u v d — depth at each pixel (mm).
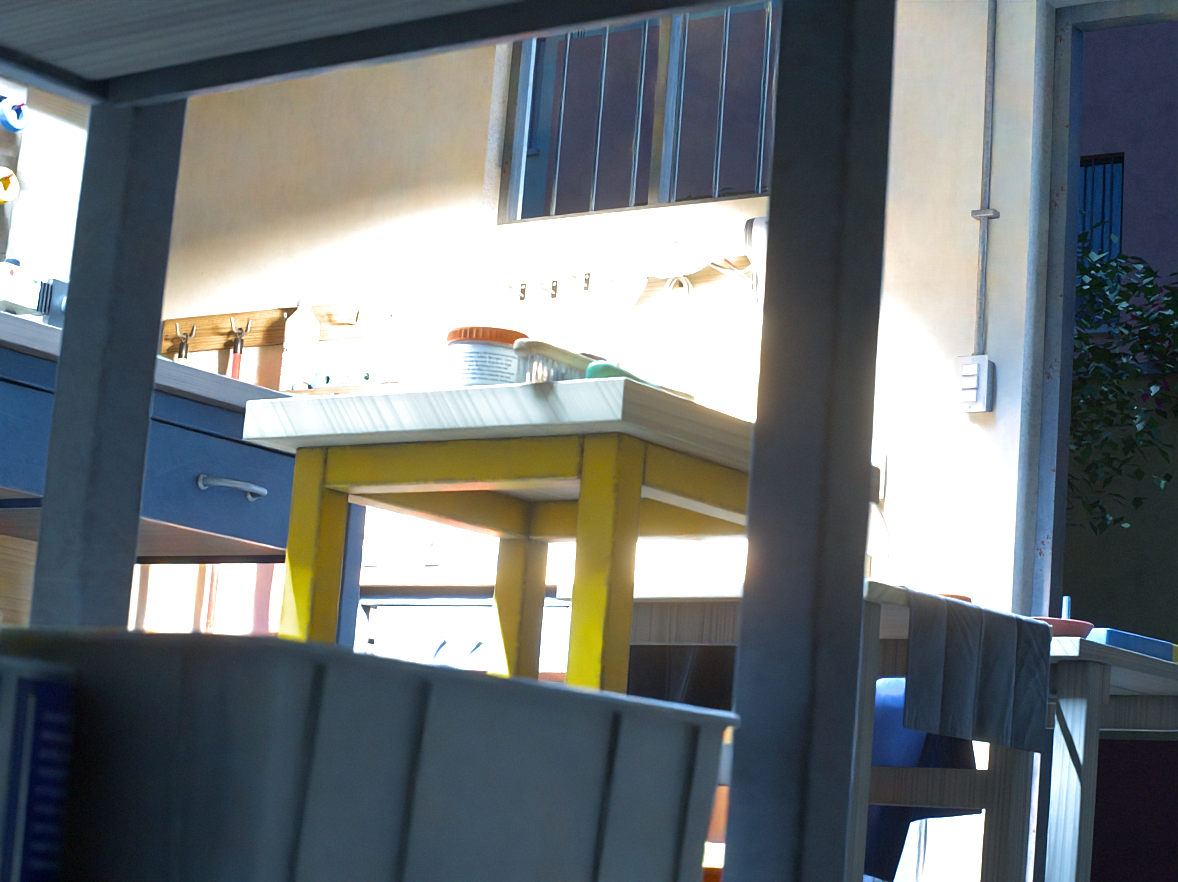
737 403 5288
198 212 6406
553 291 5632
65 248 4034
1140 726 3178
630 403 1988
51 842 740
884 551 5030
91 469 1239
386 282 5969
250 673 749
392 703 796
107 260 1262
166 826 758
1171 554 10583
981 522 4912
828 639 982
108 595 1243
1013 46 5072
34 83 1253
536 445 2074
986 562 4888
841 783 986
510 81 5941
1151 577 10618
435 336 5845
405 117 6037
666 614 2505
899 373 5088
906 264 5127
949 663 2442
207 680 755
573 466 2047
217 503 3348
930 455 5009
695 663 2811
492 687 837
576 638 2013
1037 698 2585
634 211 5569
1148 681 2977
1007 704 2533
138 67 1241
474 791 830
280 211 6228
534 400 2034
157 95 1258
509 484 2102
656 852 917
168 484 3274
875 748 2775
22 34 1199
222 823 745
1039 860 4819
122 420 1256
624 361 5485
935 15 5198
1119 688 3104
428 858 811
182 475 3296
